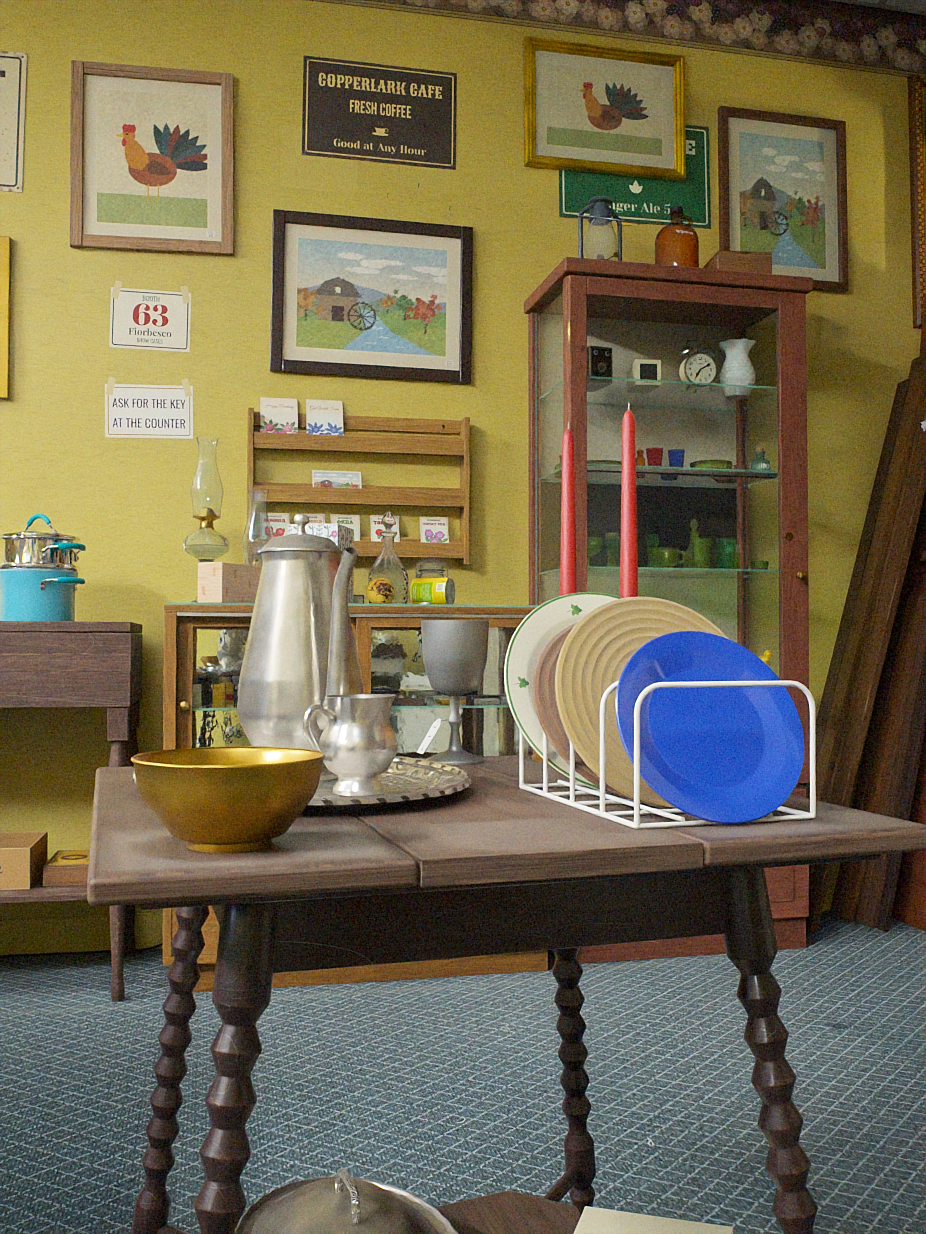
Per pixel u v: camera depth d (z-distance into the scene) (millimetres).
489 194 3398
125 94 3164
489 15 3410
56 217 3124
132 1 3181
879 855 849
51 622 2634
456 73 3382
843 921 3444
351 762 973
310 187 3281
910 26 3731
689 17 3555
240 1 3248
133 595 3147
